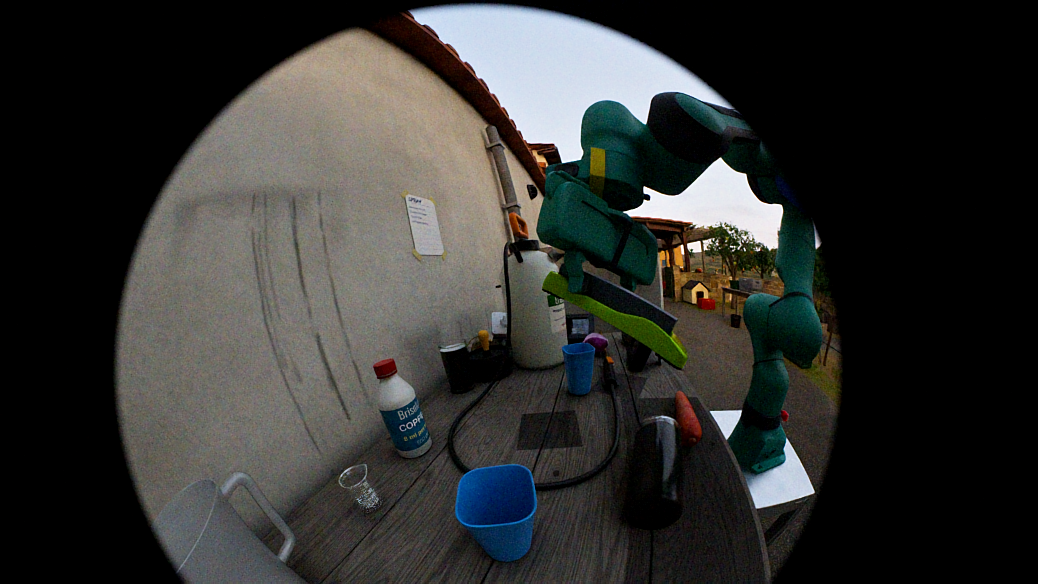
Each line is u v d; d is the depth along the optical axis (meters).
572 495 0.241
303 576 0.146
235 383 0.217
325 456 0.361
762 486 0.171
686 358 0.165
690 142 0.073
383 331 0.508
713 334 2.507
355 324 0.438
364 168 0.387
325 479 0.352
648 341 0.189
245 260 0.211
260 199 0.198
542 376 0.584
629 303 0.201
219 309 0.184
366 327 0.464
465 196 0.835
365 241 0.439
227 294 0.193
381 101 0.341
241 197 0.162
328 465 0.363
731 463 0.164
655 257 0.233
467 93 0.761
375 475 0.341
